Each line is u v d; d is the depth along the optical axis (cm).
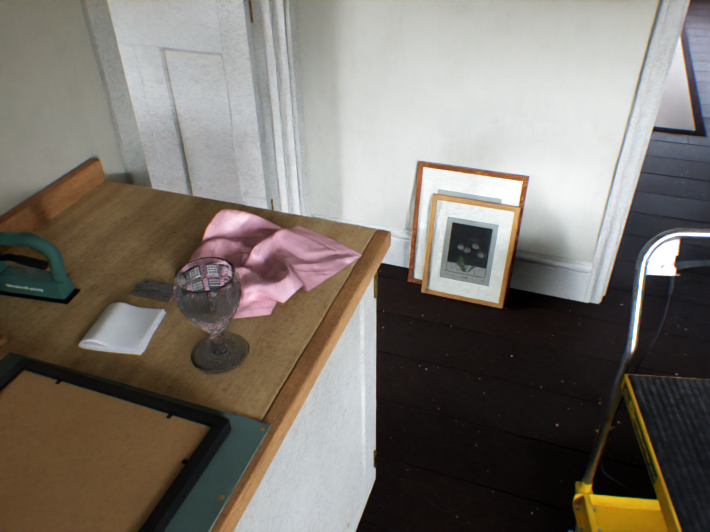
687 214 293.0
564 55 196.8
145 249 117.3
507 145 219.7
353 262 112.9
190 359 93.7
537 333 229.2
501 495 176.0
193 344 96.3
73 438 79.7
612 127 204.3
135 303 104.5
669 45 184.3
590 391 206.4
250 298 104.2
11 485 74.4
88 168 133.8
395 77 219.5
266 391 88.3
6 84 114.4
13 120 117.2
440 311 239.9
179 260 114.3
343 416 128.0
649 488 177.3
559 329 230.8
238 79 225.9
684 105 394.4
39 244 99.4
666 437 113.5
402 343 226.0
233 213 120.3
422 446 189.7
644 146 204.3
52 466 76.4
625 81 195.2
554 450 187.9
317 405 109.7
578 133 209.0
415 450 188.5
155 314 101.5
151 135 255.7
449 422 196.8
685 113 384.5
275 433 82.4
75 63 128.7
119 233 121.8
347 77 225.7
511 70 204.8
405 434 193.3
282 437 84.6
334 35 218.5
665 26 181.9
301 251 115.1
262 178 247.6
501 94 210.3
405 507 173.4
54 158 128.1
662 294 246.1
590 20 188.9
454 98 216.6
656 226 285.2
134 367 92.5
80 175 132.0
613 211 218.6
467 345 224.7
